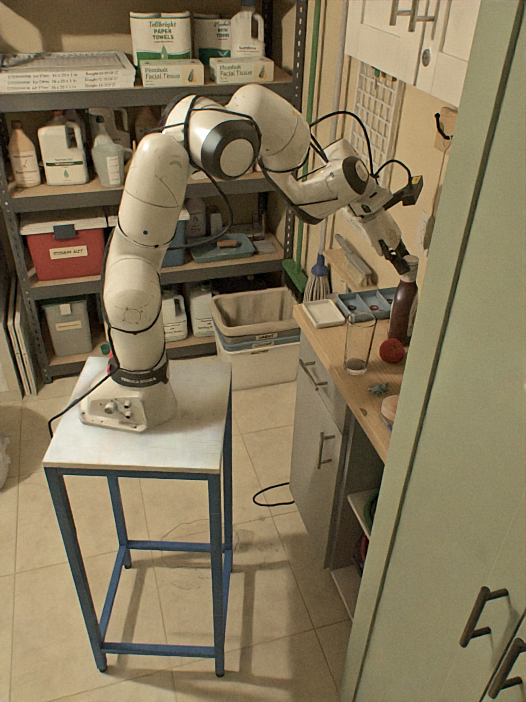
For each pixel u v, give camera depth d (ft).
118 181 8.040
